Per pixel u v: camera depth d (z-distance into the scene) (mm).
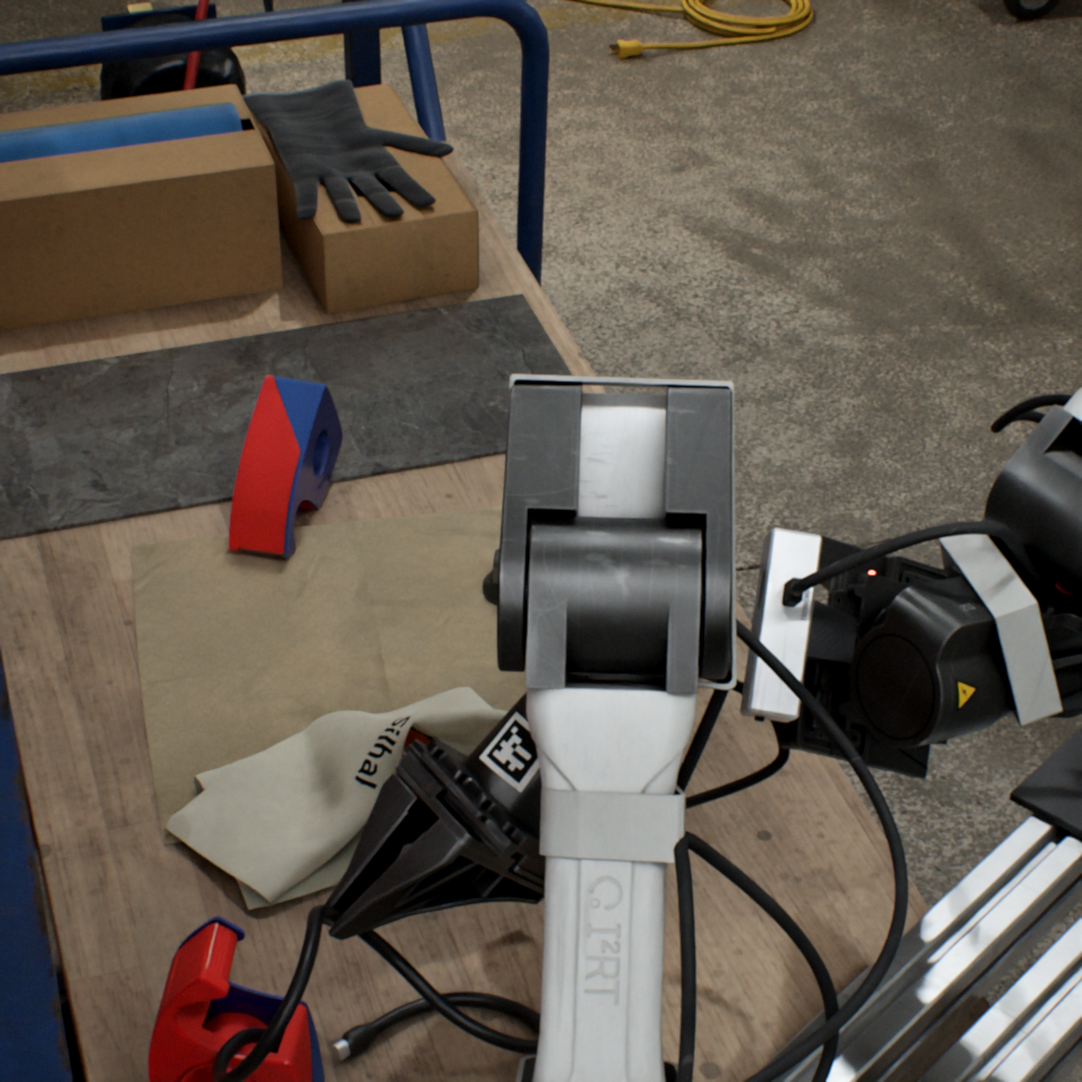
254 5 4516
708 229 3811
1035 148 4052
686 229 3811
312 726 1418
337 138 1924
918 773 1222
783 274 3695
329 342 1797
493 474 1661
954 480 3240
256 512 1562
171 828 1357
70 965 1279
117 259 1808
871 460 3278
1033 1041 1187
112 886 1328
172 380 1752
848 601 1171
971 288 3664
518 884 1213
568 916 909
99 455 1671
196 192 1796
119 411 1718
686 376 3452
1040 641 1063
